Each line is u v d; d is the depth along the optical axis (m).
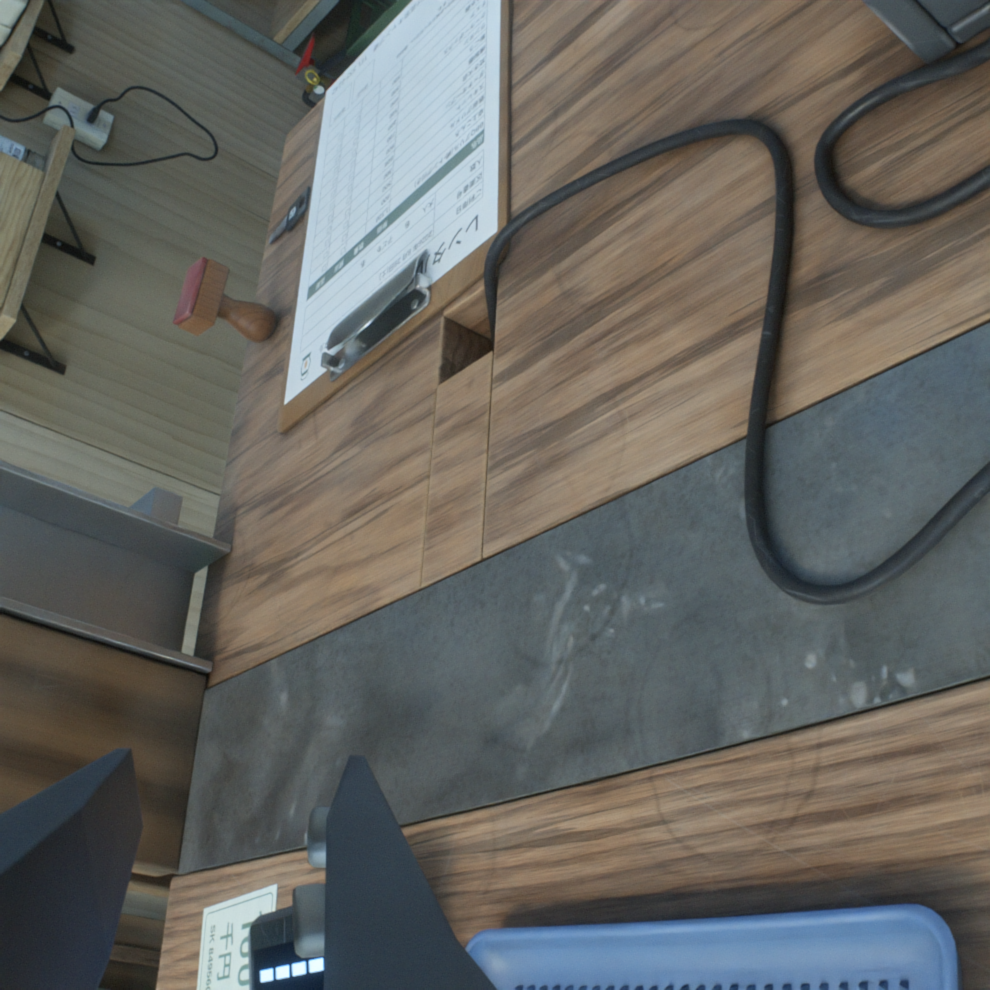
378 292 0.685
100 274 2.126
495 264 0.593
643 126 0.548
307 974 0.446
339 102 0.873
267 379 0.800
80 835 0.107
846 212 0.416
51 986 0.102
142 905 1.784
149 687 0.685
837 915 0.310
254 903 0.578
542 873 0.428
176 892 0.649
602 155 0.567
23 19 2.004
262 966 0.471
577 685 0.449
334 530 0.650
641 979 0.370
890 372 0.381
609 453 0.485
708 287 0.472
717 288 0.467
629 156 0.532
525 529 0.513
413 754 0.517
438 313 0.642
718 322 0.460
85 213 2.147
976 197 0.379
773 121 0.475
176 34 2.447
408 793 0.510
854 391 0.391
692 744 0.394
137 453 2.055
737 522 0.413
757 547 0.393
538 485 0.516
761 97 0.486
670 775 0.397
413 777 0.511
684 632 0.415
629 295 0.512
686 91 0.530
